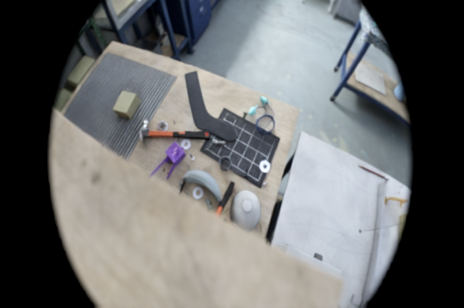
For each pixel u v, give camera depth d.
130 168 0.158
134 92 0.837
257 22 2.408
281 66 2.085
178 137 0.723
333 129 1.772
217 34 2.312
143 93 0.824
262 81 2.000
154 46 1.822
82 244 0.133
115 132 0.750
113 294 0.120
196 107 0.781
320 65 2.101
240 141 0.721
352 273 0.541
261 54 2.160
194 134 0.713
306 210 0.624
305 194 0.644
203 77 0.849
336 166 0.681
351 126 1.785
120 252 0.132
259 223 0.608
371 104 1.895
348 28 2.430
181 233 0.138
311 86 1.975
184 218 0.142
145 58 0.912
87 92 0.849
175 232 0.139
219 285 0.125
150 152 0.712
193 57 2.156
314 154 0.700
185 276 0.127
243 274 0.128
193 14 1.885
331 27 2.410
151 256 0.132
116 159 0.162
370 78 1.656
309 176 0.668
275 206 1.312
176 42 1.947
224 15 2.478
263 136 0.728
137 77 0.863
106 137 0.742
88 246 0.133
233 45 2.225
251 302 0.121
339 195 0.640
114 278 0.125
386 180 0.654
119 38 1.160
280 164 0.687
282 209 0.627
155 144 0.724
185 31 1.918
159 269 0.129
